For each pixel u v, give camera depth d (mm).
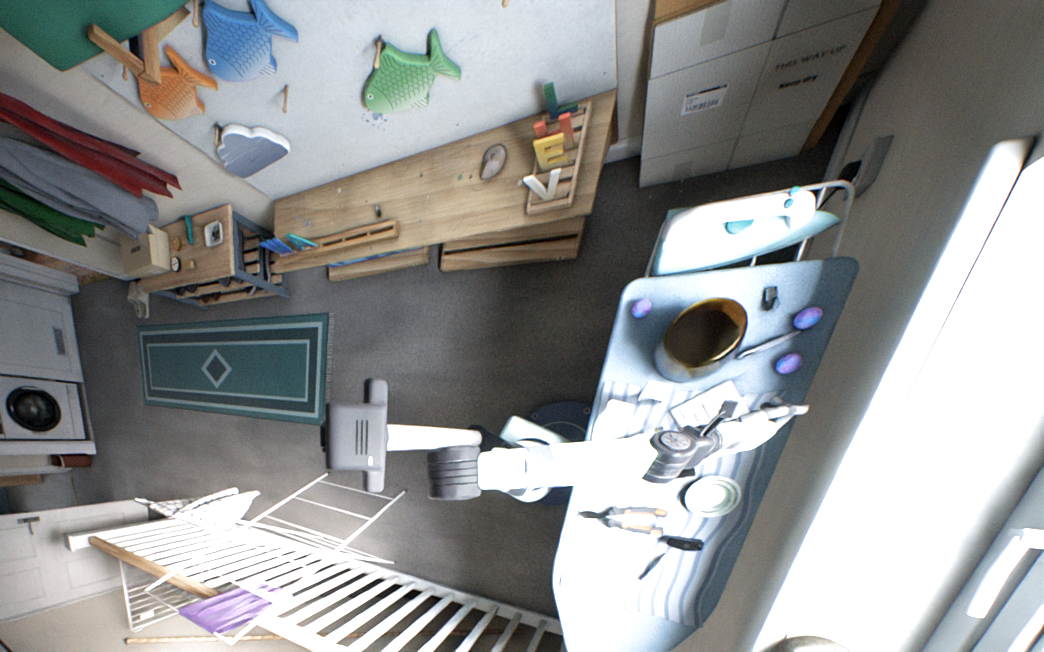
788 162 1244
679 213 739
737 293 791
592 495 1021
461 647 1699
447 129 1349
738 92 1076
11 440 4108
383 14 985
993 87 584
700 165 1315
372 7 971
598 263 1565
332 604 3948
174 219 2199
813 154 1214
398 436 766
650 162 1332
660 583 986
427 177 1479
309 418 2568
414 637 3444
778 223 706
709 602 941
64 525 3452
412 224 1550
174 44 1108
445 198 1462
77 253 2809
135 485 4076
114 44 900
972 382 542
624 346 911
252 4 962
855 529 637
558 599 1136
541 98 1197
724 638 1000
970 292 526
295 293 2397
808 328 751
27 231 2499
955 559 588
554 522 1894
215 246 2071
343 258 1748
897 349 572
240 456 3049
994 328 523
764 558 901
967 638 562
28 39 946
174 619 3452
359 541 2596
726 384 826
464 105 1244
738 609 965
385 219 1604
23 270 3402
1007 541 507
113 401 3907
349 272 2115
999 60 588
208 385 3044
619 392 937
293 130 1407
